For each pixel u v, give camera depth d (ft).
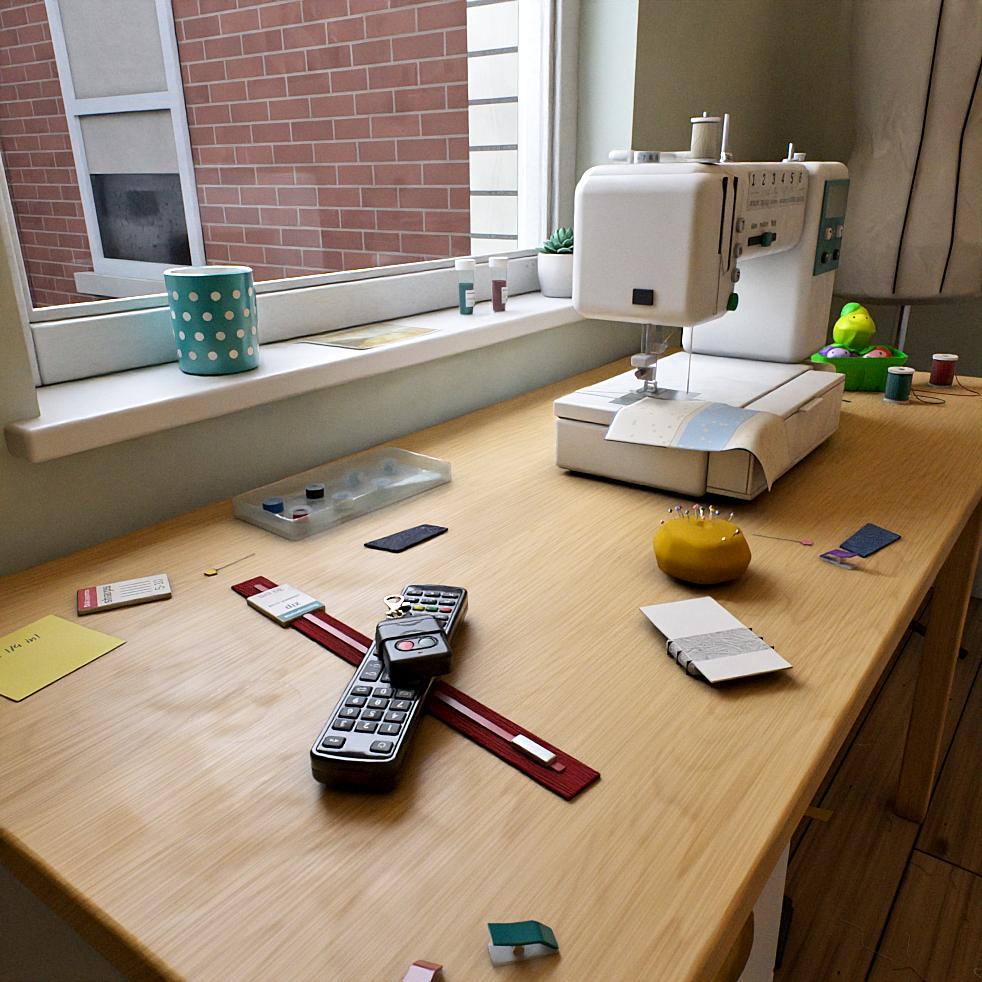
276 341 3.266
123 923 1.165
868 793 4.937
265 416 2.870
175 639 1.871
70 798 1.399
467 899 1.191
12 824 1.347
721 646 1.754
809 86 6.421
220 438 2.740
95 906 1.194
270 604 1.984
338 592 2.071
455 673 1.726
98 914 1.184
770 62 5.737
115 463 2.465
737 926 1.205
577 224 2.596
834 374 3.097
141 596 2.035
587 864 1.248
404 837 1.302
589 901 1.185
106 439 2.305
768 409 2.654
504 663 1.759
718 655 1.721
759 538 2.348
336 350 3.094
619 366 4.485
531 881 1.219
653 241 2.459
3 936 1.713
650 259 2.480
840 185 3.167
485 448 3.158
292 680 1.711
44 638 1.875
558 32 4.354
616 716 1.584
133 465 2.512
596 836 1.299
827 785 5.002
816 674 1.711
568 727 1.554
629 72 4.376
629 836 1.299
